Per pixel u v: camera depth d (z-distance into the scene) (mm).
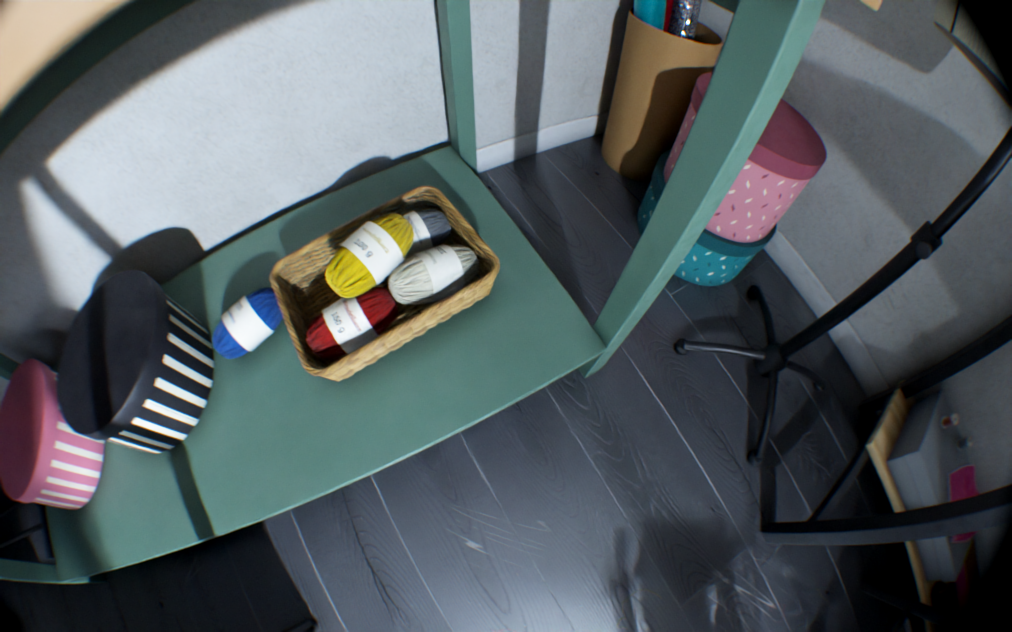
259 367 595
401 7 549
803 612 448
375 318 551
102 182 470
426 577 577
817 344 749
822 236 692
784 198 557
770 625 454
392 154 844
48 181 375
